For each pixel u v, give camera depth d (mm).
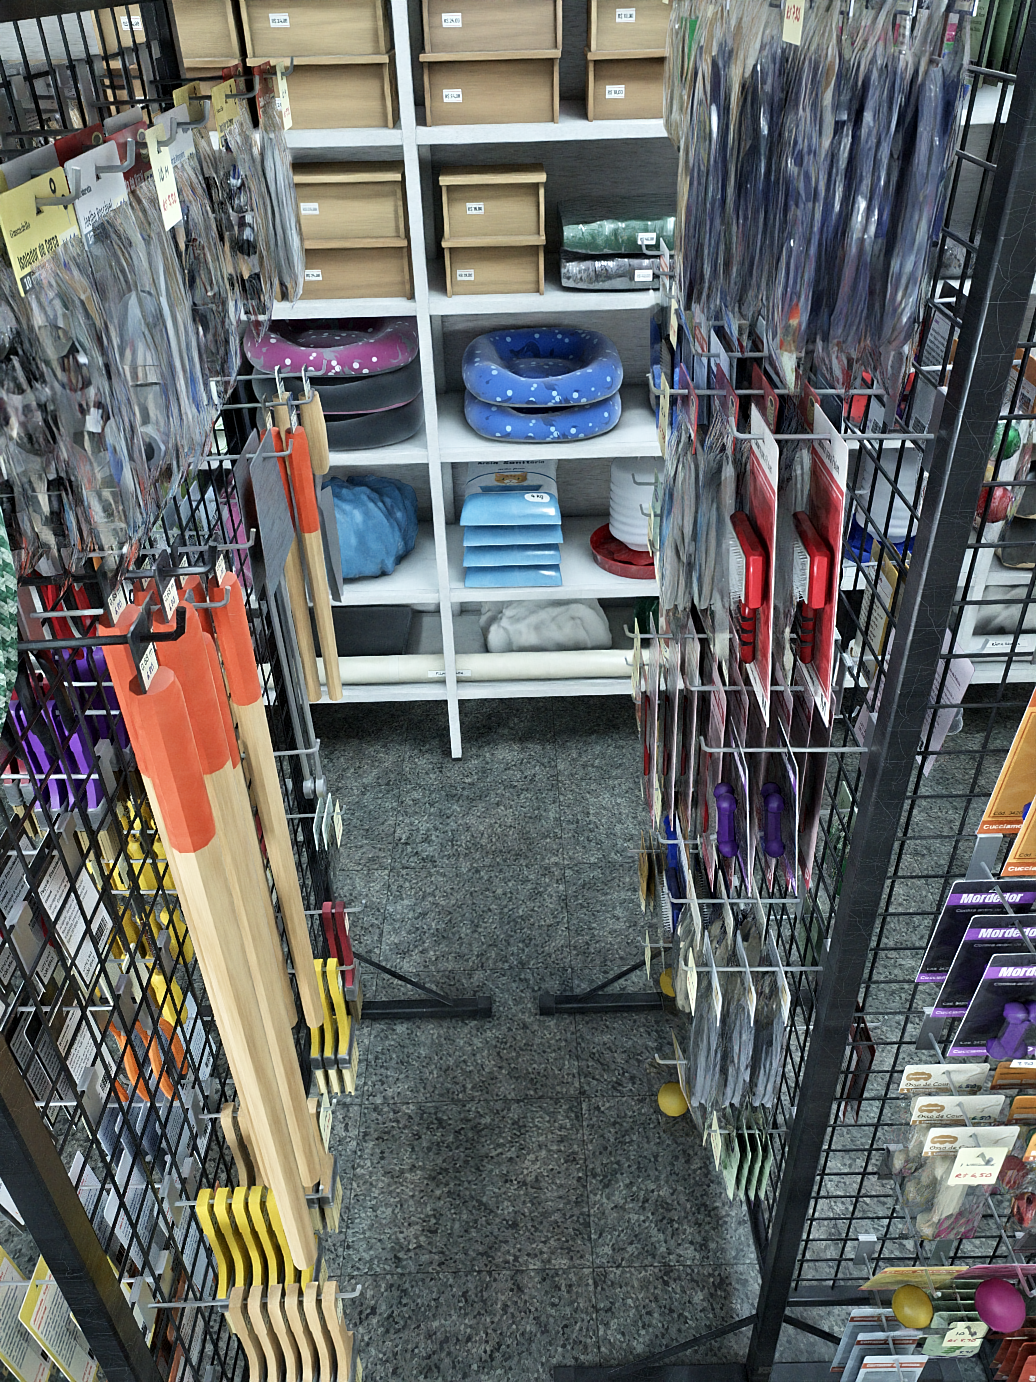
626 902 2411
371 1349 1656
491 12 1931
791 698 1022
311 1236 970
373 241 2108
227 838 779
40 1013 811
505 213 2120
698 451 1013
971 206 2470
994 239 670
